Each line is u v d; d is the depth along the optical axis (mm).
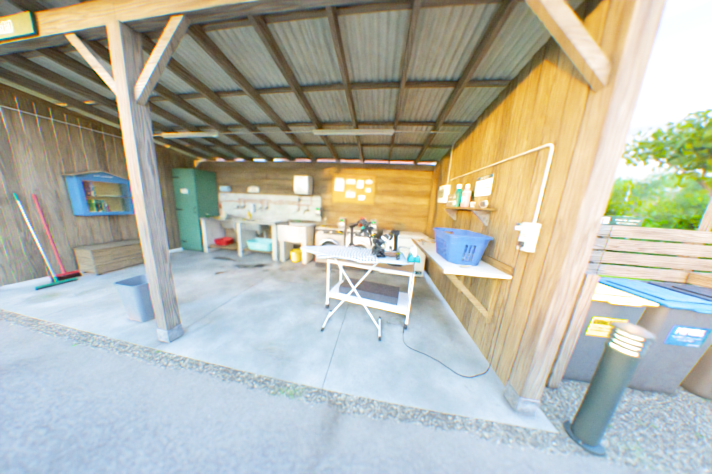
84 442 885
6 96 2053
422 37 1377
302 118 2625
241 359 1462
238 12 1035
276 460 888
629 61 758
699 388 1292
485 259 1655
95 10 1120
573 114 963
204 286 2623
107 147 2939
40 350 1378
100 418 991
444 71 1662
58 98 2225
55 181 2461
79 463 812
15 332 1527
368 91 2010
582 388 1346
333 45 1498
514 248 1333
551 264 1031
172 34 1087
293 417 1085
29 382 1139
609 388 917
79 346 1449
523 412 1155
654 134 9830
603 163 844
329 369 1430
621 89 781
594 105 863
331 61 1660
